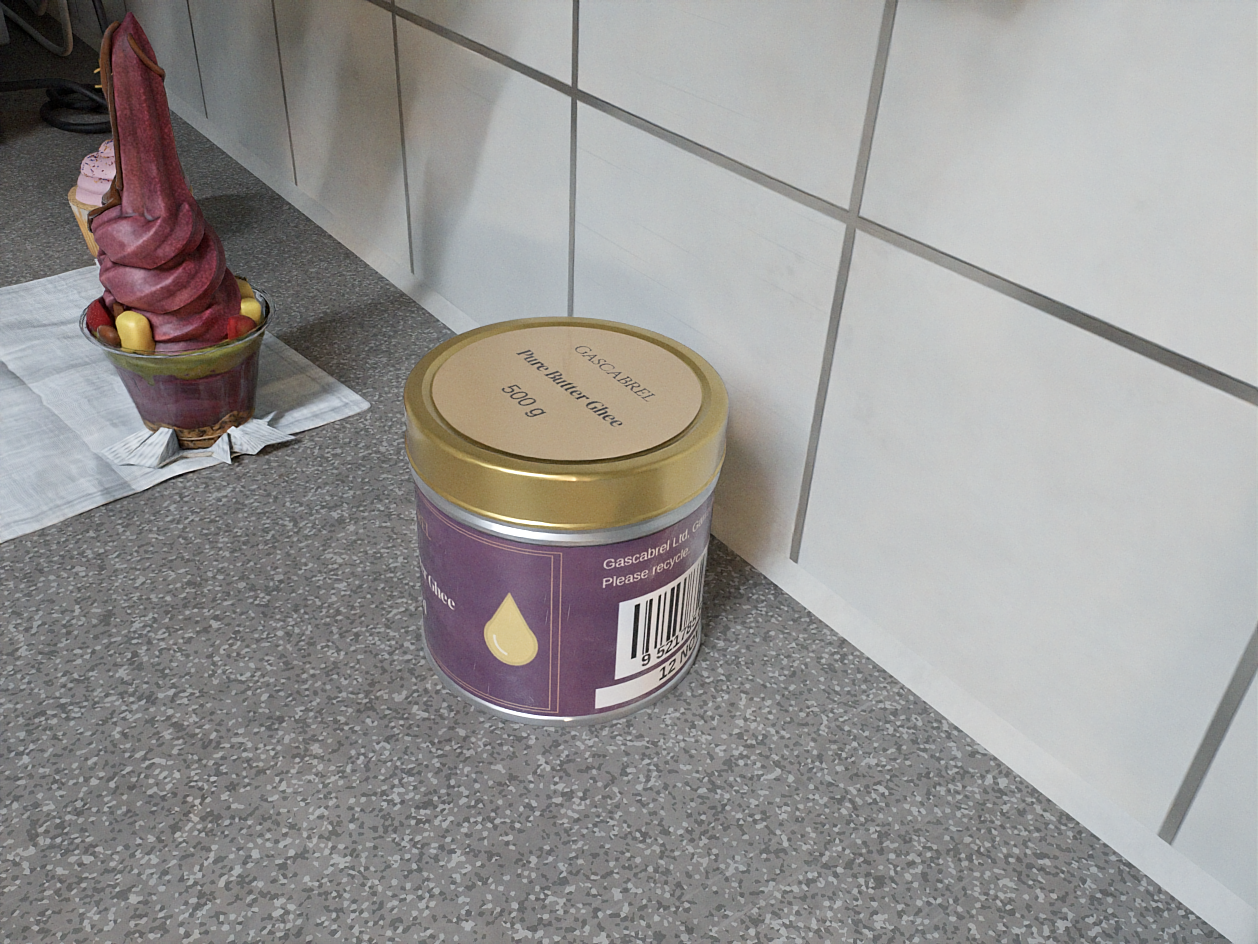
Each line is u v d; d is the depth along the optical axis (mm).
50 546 417
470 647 348
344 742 346
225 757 339
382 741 347
